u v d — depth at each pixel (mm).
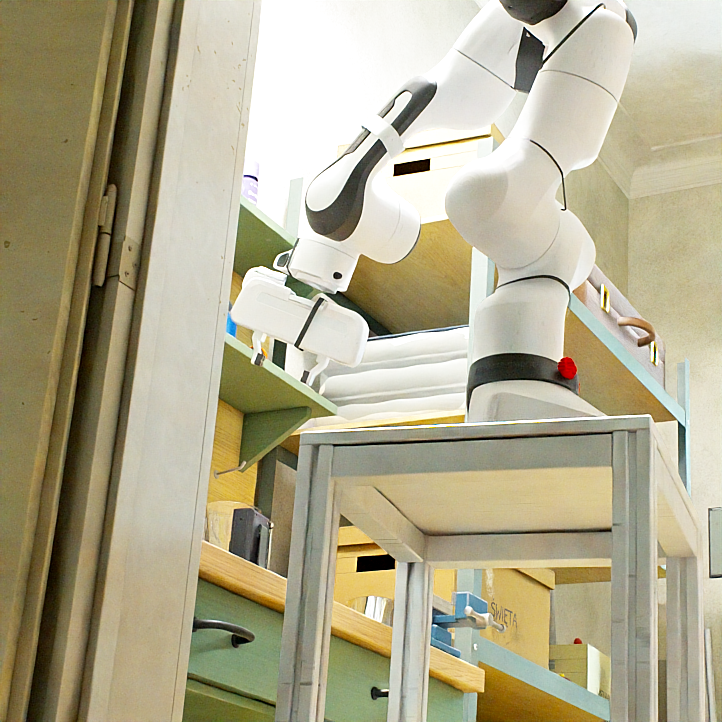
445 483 1773
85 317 1585
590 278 3713
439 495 1819
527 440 1596
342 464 1656
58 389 1549
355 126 3764
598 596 4831
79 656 1472
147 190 1668
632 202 5614
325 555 1626
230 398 3004
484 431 1614
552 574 3301
